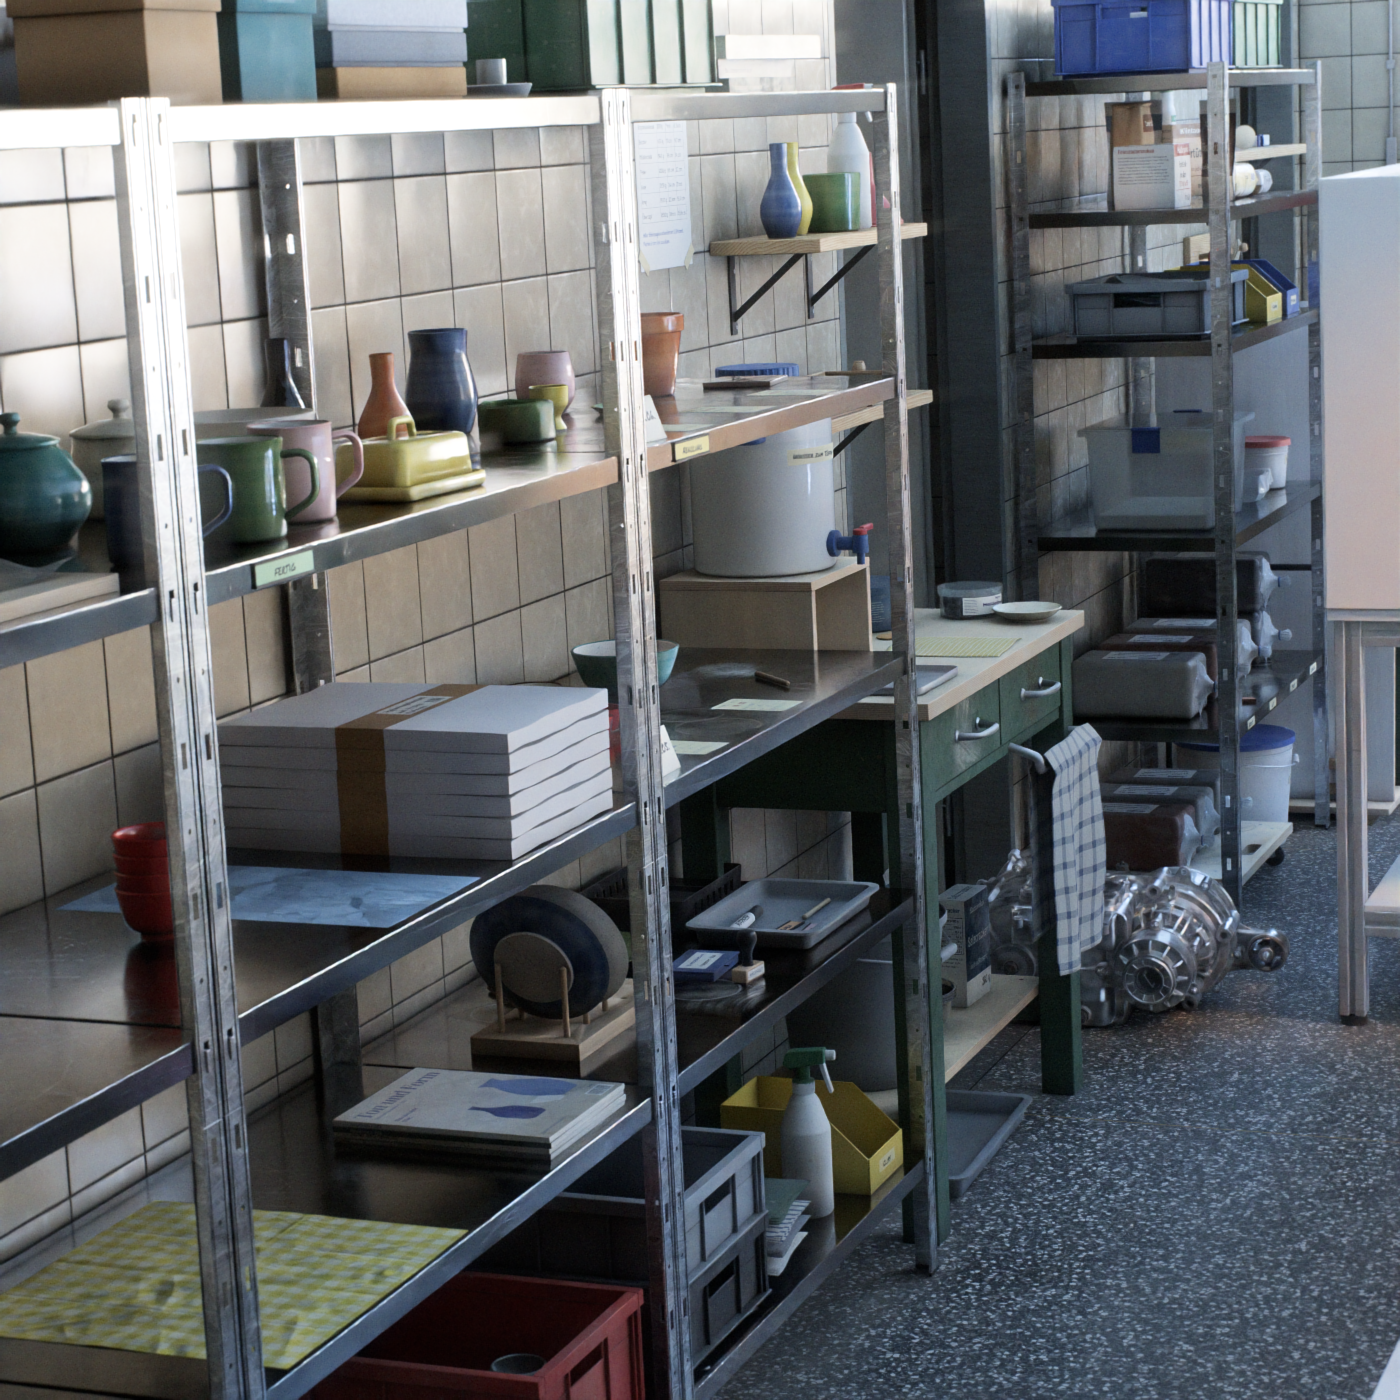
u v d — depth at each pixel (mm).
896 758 4713
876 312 6669
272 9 2977
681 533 5036
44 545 3030
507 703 3599
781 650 4734
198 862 2808
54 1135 2614
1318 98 7303
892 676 4593
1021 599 6816
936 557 6848
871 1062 5056
